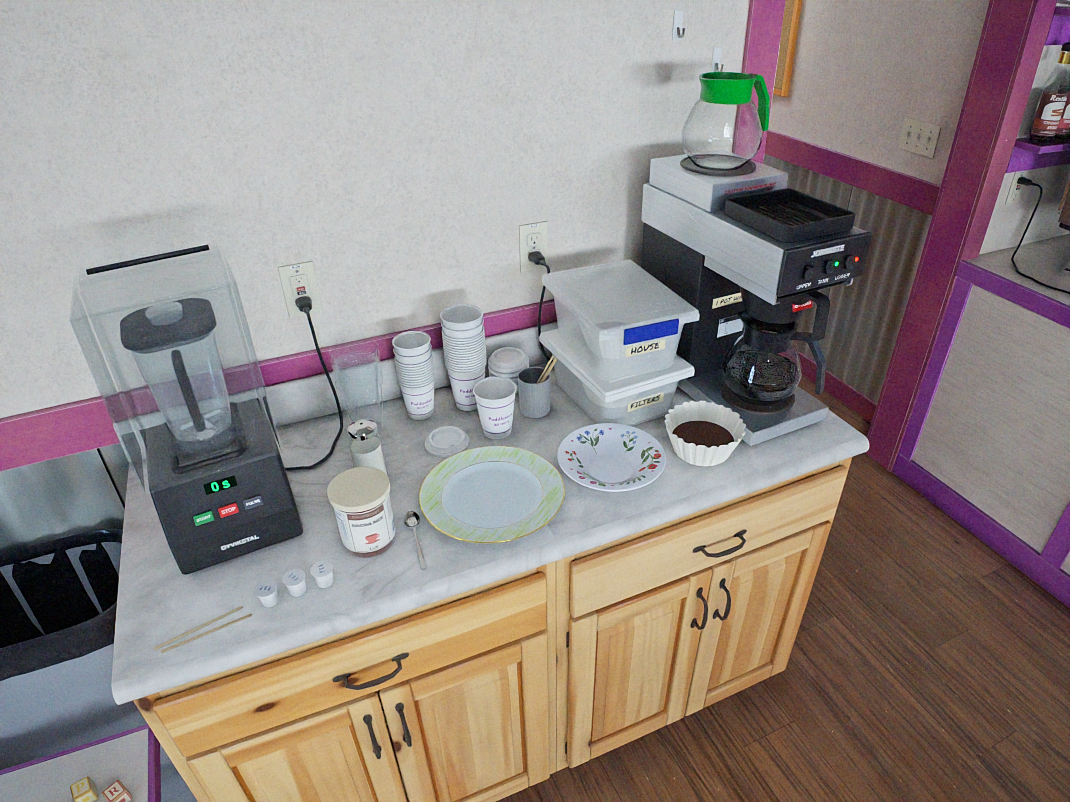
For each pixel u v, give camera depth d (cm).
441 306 155.4
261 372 143.7
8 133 106.1
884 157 262.9
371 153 132.1
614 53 141.5
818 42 277.6
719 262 133.5
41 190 112.2
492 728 140.2
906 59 242.8
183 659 100.2
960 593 221.0
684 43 146.5
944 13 224.6
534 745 150.4
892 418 266.0
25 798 118.9
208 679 104.6
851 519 251.4
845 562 234.0
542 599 124.5
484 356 148.2
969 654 201.4
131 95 110.9
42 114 106.8
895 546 239.5
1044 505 216.3
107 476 141.7
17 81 103.2
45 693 127.8
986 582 224.4
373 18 120.1
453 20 125.7
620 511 126.1
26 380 126.4
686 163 142.4
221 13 110.3
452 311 146.9
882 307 281.3
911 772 172.3
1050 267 218.4
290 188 129.3
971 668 197.3
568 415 151.8
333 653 109.8
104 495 143.9
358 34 120.5
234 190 125.3
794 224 126.6
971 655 201.0
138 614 107.1
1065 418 203.6
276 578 113.6
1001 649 202.3
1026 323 208.4
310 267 138.0
